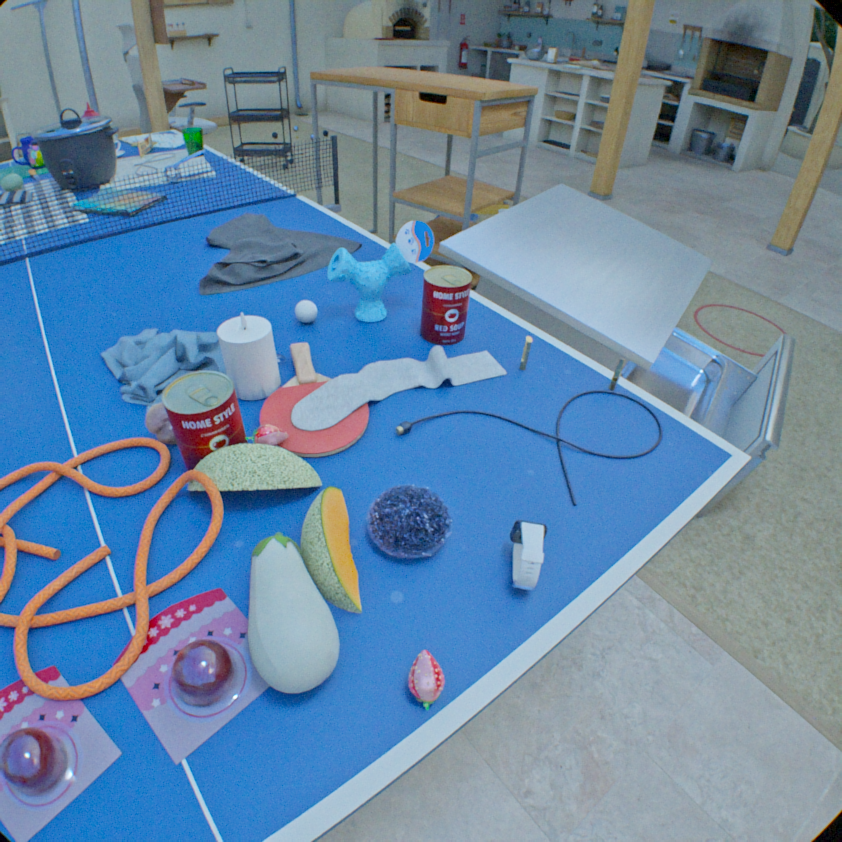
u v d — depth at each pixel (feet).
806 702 3.603
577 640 4.072
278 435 2.061
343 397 2.329
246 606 1.588
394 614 1.591
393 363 2.640
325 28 21.243
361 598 1.629
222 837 1.098
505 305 5.124
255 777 1.213
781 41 15.267
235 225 4.141
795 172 20.082
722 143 19.095
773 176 18.689
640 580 4.524
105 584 1.611
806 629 4.114
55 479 1.929
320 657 1.290
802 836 2.784
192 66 19.001
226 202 4.635
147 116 11.050
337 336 2.856
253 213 4.402
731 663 3.902
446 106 6.688
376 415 2.337
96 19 15.919
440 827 3.028
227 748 1.262
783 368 5.181
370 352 2.743
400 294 3.284
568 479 2.052
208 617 1.547
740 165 18.219
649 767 3.310
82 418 2.240
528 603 1.636
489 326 3.009
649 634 4.115
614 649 4.013
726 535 4.934
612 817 3.066
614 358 4.688
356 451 2.149
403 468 2.083
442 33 24.712
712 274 10.070
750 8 15.651
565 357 2.780
